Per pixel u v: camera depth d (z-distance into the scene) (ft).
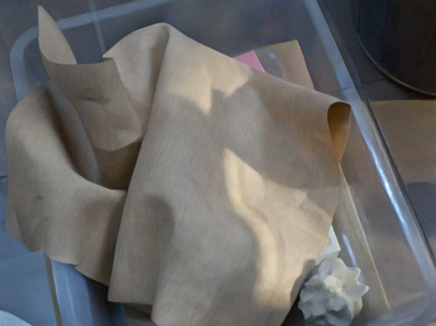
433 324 2.262
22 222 1.659
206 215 1.560
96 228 1.658
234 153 1.777
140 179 1.608
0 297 1.317
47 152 1.641
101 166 1.784
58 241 1.568
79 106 1.650
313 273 1.710
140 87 1.802
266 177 1.802
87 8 2.838
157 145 1.627
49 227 1.576
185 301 1.485
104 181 1.836
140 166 1.627
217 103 1.807
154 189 1.574
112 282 1.656
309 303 1.661
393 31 2.305
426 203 2.431
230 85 1.902
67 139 1.843
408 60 2.391
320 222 1.752
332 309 1.636
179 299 1.482
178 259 1.512
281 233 1.690
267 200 1.768
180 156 1.617
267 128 1.871
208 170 1.670
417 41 2.252
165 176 1.583
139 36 1.842
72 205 1.591
